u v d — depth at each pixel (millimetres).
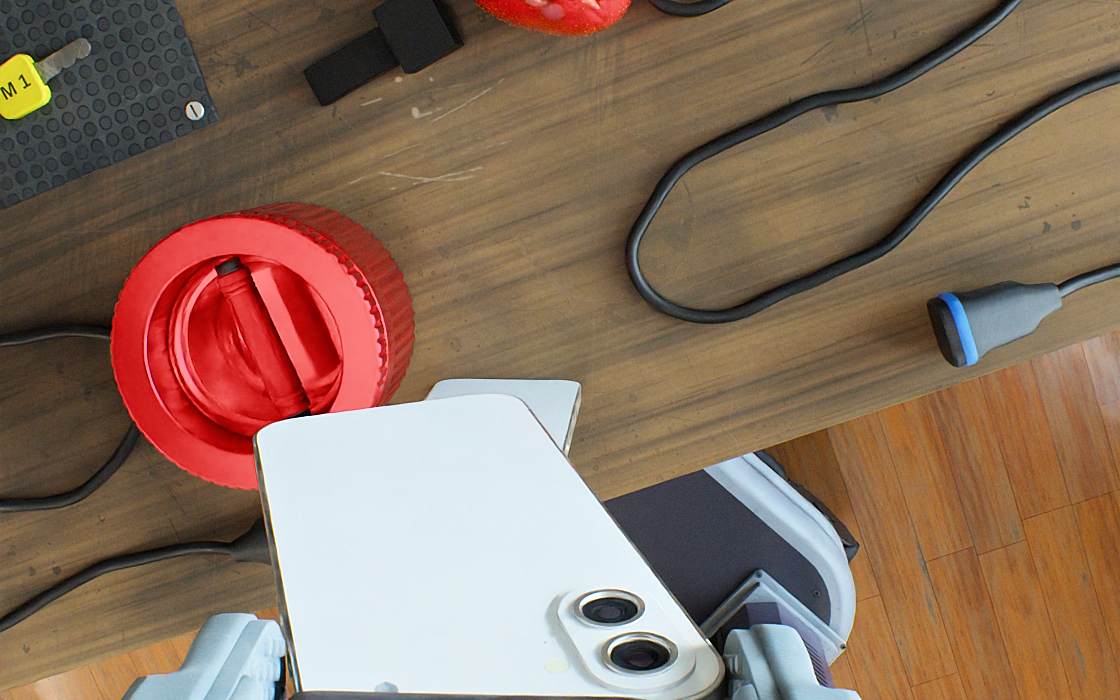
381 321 473
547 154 521
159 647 1571
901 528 1473
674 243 524
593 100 515
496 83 516
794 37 504
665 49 509
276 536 226
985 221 514
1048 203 510
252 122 526
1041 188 509
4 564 576
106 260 543
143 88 522
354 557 218
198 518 564
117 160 529
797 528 1227
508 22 480
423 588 207
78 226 541
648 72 511
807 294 525
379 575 211
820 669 1132
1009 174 509
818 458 1463
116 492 564
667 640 187
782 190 517
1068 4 494
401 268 534
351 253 475
